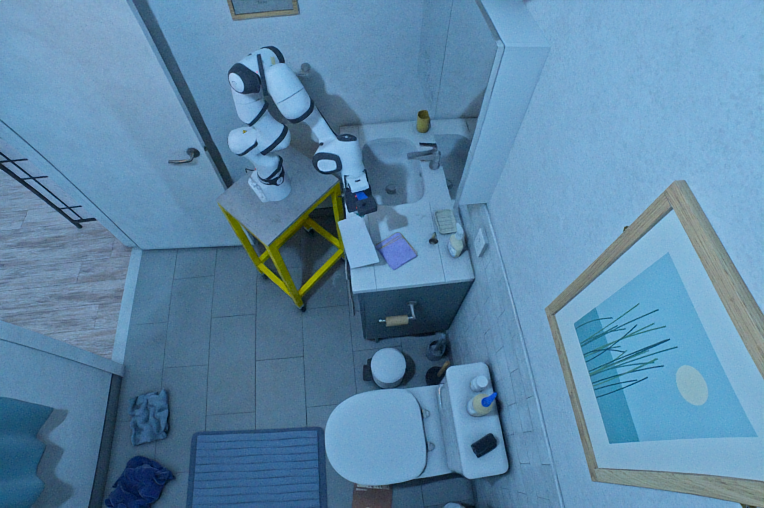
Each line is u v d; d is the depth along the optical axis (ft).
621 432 2.322
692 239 1.646
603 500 2.610
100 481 6.222
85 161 5.890
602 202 2.425
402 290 5.516
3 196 9.277
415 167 6.760
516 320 4.031
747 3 1.353
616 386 2.360
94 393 6.405
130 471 6.191
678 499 1.911
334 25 5.083
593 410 2.643
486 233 4.768
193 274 8.361
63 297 8.003
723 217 1.544
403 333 7.434
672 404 1.877
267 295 8.189
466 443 4.521
